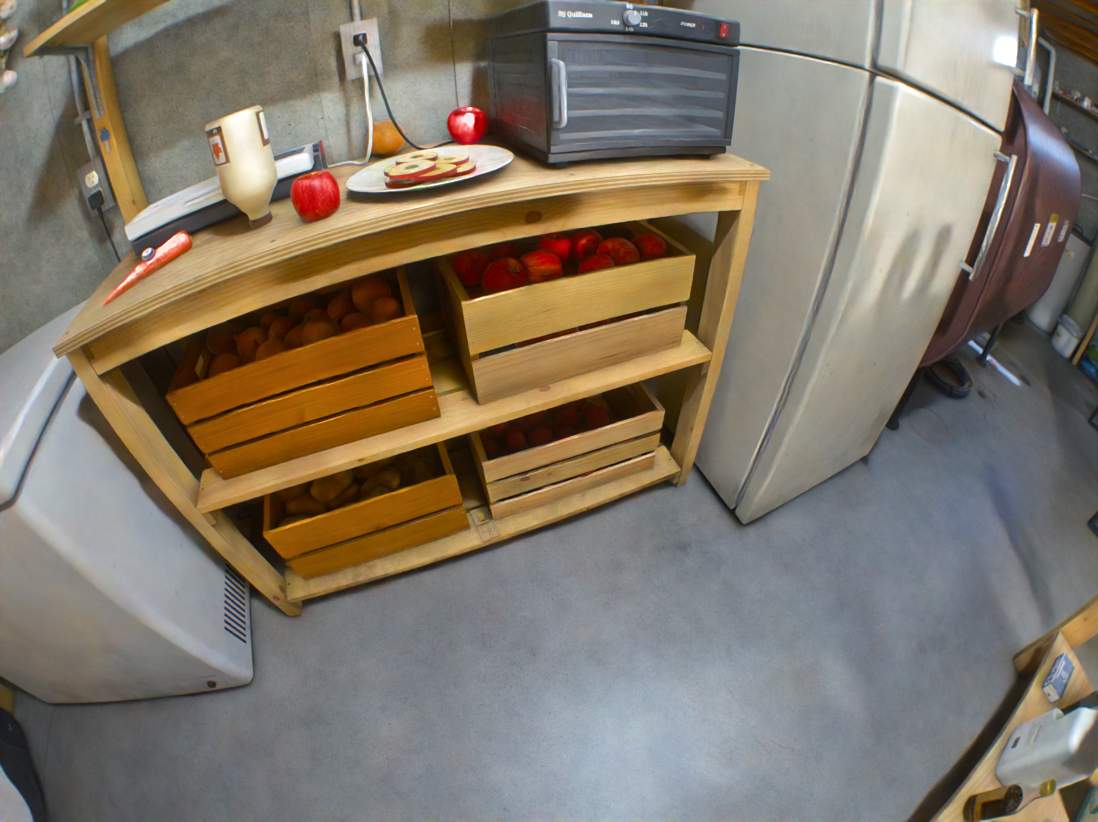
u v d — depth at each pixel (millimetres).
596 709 874
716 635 978
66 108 405
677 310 904
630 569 1125
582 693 902
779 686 864
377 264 569
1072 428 1331
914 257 676
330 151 776
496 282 778
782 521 1194
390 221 520
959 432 1386
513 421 1301
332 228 498
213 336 728
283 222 547
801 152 633
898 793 595
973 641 815
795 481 1105
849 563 1071
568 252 860
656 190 650
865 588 1009
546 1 431
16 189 419
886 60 399
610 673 933
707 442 1225
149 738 691
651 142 619
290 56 610
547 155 595
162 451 617
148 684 698
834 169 584
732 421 1088
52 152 439
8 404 379
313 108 702
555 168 625
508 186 563
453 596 1083
